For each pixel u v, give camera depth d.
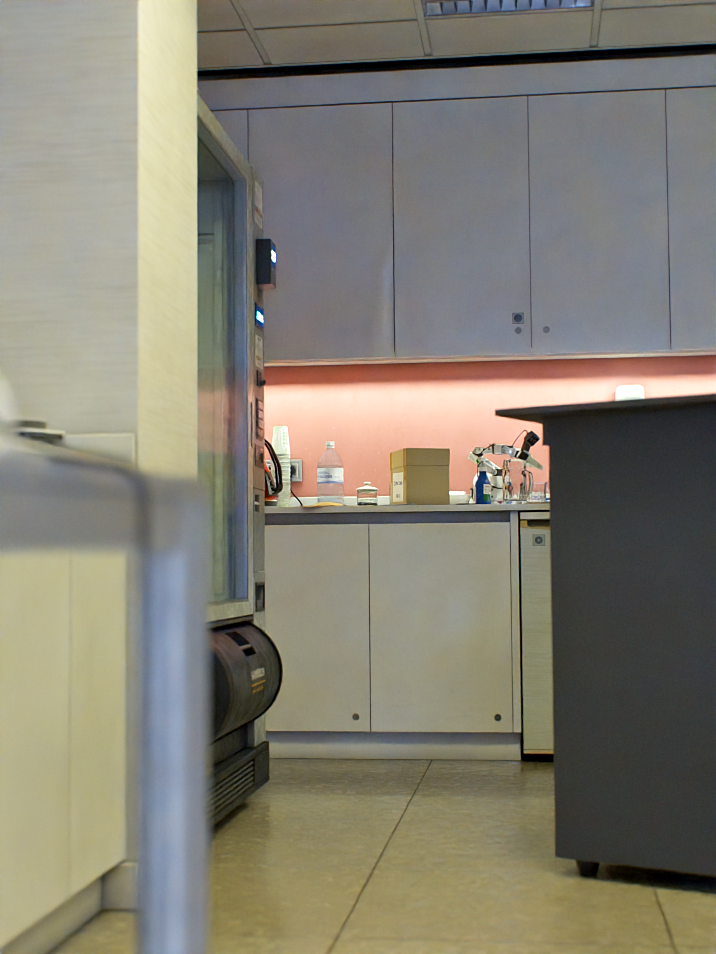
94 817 2.619
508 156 5.241
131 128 2.903
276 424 5.624
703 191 5.145
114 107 2.910
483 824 3.685
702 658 2.913
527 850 3.348
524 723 4.832
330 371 5.610
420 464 5.079
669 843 2.934
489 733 4.899
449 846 3.402
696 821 2.905
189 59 3.338
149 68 2.985
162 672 1.029
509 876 3.070
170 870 1.011
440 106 5.284
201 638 1.043
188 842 1.013
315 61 5.270
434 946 2.513
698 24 4.939
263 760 4.166
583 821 3.041
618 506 3.029
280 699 4.952
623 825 2.991
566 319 5.180
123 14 2.919
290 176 5.340
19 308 2.910
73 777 2.505
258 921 2.700
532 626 4.847
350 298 5.284
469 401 5.534
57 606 2.435
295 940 2.561
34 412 2.893
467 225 5.245
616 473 3.035
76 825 2.517
